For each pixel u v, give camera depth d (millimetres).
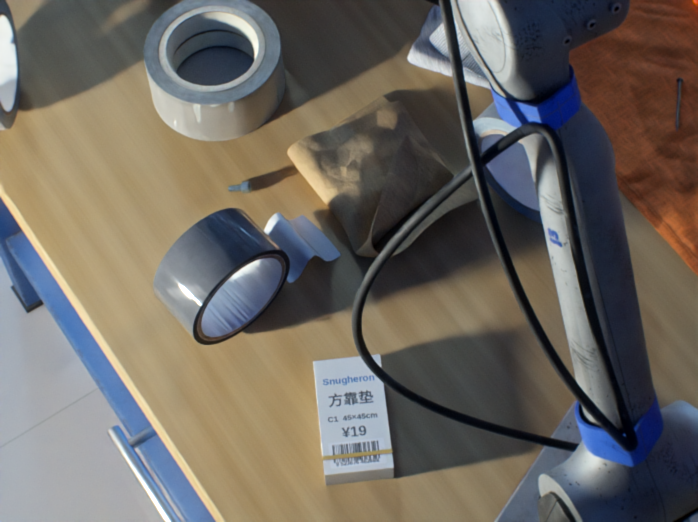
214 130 1251
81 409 2007
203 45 1300
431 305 1182
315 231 1216
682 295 1179
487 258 1201
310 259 1206
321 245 1209
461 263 1199
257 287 1176
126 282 1201
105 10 1337
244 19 1263
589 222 842
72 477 1960
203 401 1148
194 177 1248
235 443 1130
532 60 766
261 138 1265
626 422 895
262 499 1107
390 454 1100
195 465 1122
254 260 1111
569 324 897
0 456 1978
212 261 1101
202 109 1227
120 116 1280
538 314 1175
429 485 1108
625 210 1218
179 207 1234
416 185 1203
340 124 1263
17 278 2011
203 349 1169
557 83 789
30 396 2019
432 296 1186
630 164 1238
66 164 1258
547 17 755
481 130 1173
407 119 1261
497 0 750
